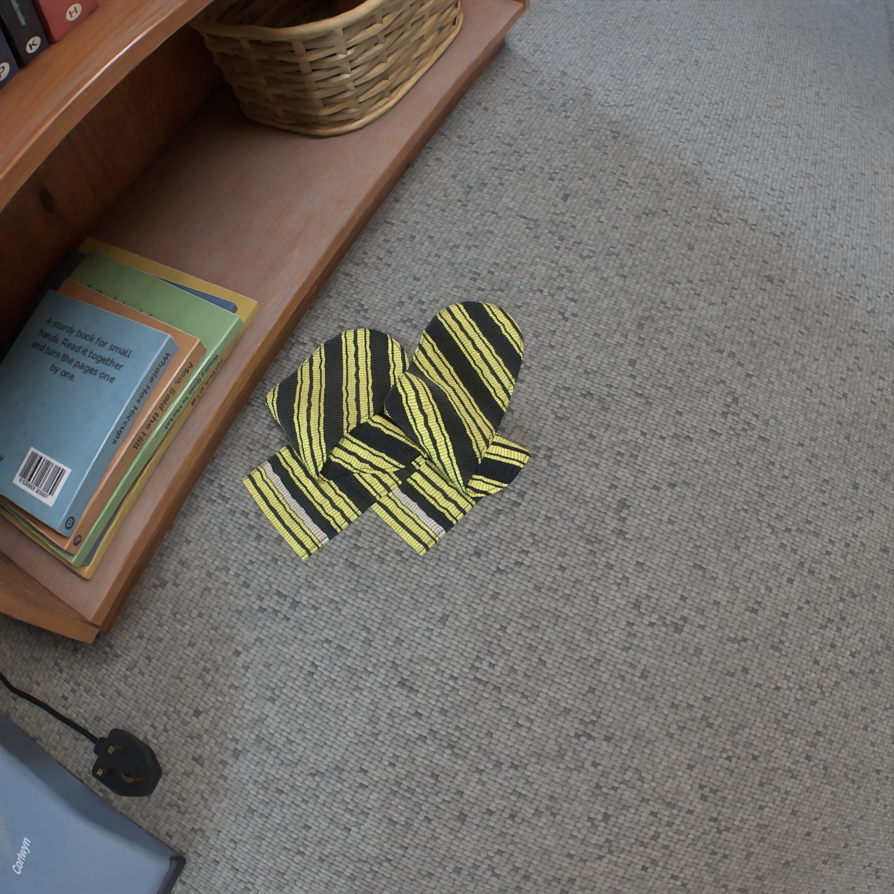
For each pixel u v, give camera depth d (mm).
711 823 447
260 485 570
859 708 467
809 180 671
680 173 676
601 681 498
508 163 690
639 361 595
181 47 566
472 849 456
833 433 558
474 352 604
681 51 764
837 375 579
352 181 581
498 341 606
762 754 464
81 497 422
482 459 560
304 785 481
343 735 494
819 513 532
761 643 497
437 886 446
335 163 591
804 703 475
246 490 572
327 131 598
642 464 559
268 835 466
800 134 701
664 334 603
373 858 457
